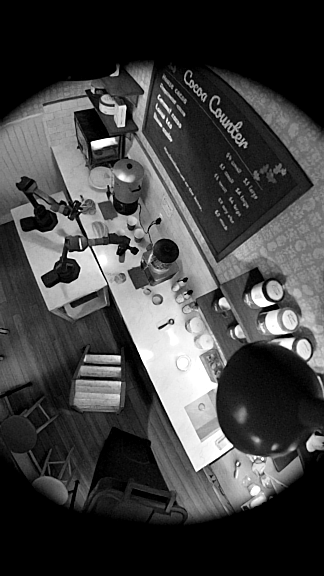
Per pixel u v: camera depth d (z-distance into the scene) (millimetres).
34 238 1572
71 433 2071
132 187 1487
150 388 2361
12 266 2368
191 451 1452
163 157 1290
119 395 1596
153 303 1659
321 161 537
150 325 1627
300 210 676
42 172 2096
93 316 2429
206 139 905
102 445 2103
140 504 1065
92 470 2011
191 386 1575
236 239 997
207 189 1053
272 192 732
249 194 832
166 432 2271
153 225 1855
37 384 2124
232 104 696
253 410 403
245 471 1492
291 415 372
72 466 1980
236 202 915
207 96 775
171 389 1540
